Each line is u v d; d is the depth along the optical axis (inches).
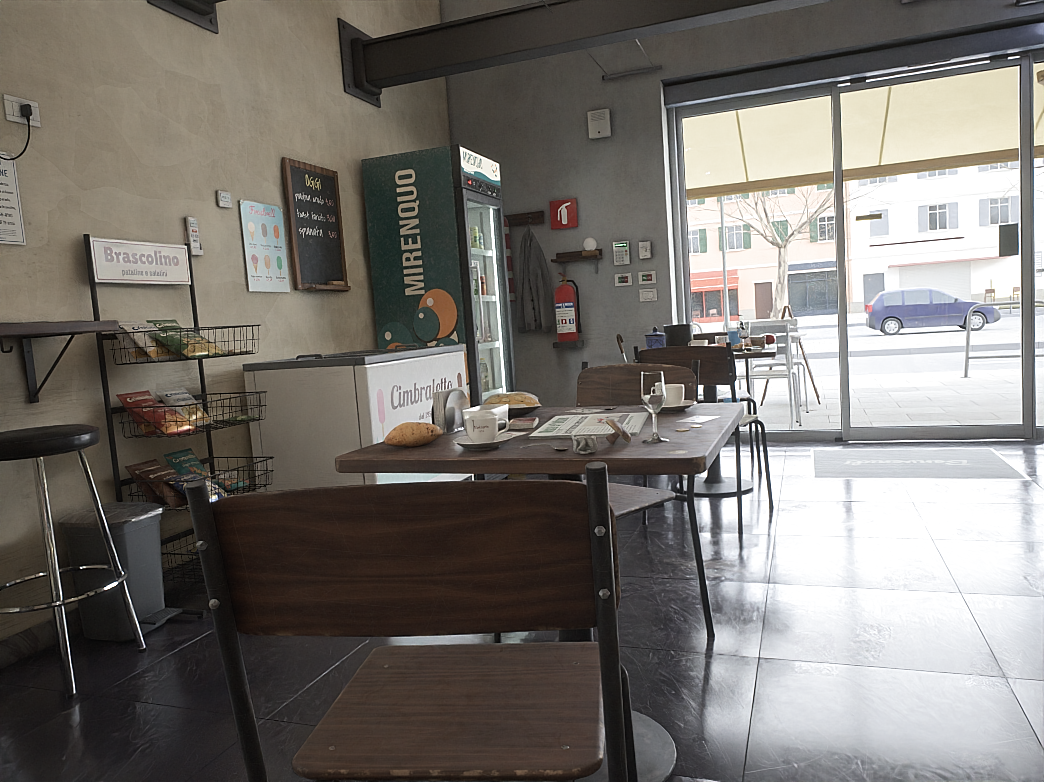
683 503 153.52
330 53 168.35
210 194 132.74
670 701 76.14
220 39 136.33
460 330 171.15
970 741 65.82
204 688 86.31
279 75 151.52
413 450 57.84
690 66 199.76
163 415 110.06
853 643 86.03
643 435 57.21
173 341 109.08
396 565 32.12
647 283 209.69
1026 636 84.75
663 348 133.57
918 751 64.91
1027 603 93.52
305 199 156.46
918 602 96.17
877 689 75.61
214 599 33.38
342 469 56.52
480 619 32.49
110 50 114.39
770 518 138.36
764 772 63.51
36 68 103.17
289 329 151.79
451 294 170.89
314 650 94.61
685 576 111.44
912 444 196.78
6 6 99.53
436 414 65.37
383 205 174.04
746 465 185.51
